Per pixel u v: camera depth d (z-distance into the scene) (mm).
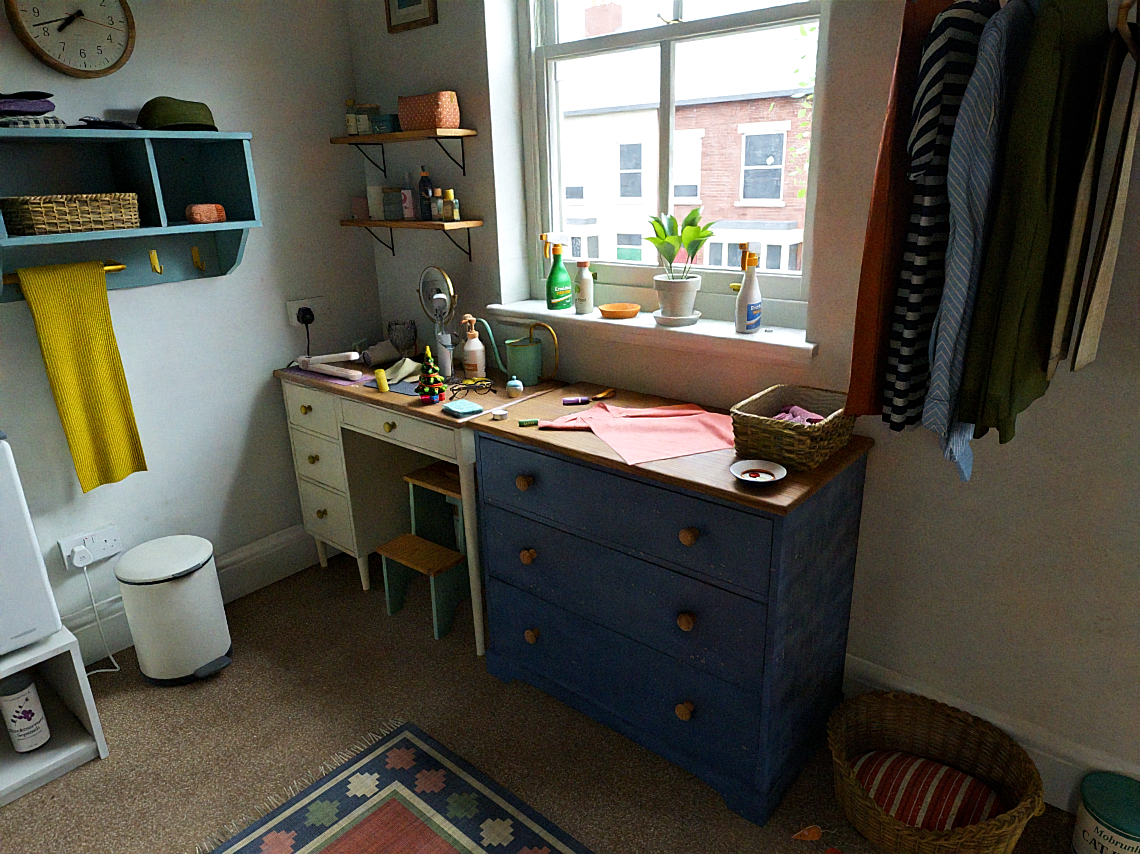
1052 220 996
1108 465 1417
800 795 1683
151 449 2258
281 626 2380
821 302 1692
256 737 1909
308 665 2185
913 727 1755
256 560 2572
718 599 1527
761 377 1841
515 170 2296
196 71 2153
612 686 1811
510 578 1962
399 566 2410
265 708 2013
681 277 1983
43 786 1774
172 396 2275
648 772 1760
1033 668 1606
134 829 1648
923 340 1176
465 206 2352
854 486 1661
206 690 2091
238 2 2204
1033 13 1021
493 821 1633
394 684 2092
